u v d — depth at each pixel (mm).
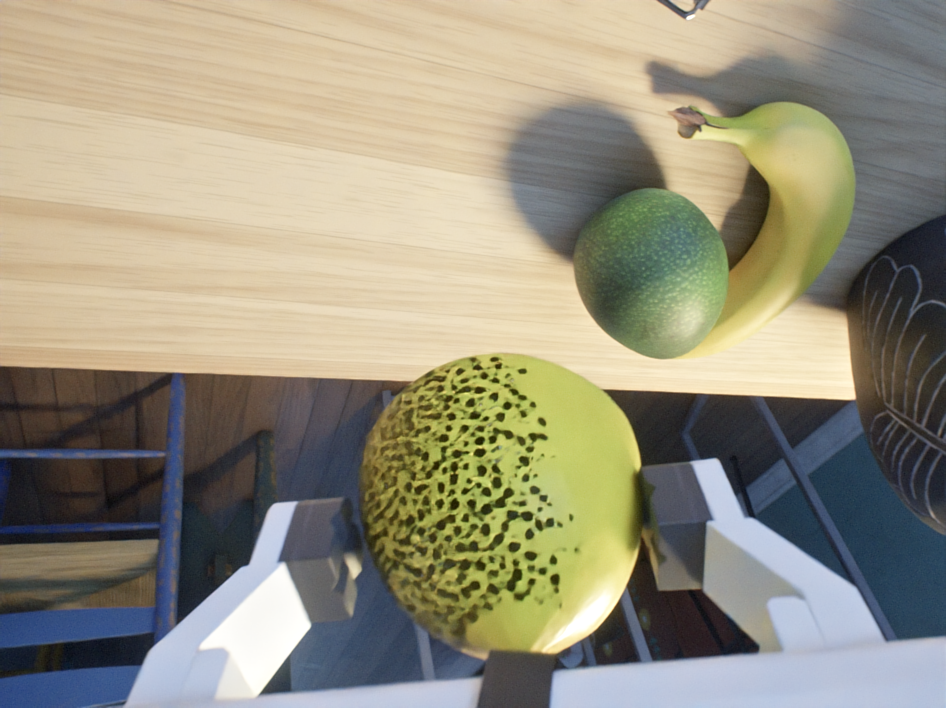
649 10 263
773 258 355
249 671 121
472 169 302
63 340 329
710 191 344
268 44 242
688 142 317
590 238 308
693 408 2293
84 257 294
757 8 271
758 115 296
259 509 1742
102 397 1647
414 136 283
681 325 309
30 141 250
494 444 121
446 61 261
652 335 314
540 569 115
